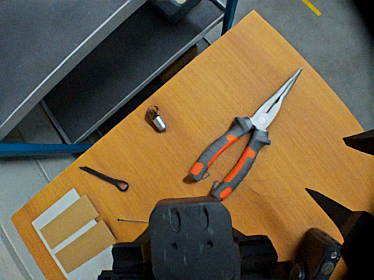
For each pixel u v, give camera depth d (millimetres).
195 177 315
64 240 388
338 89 1026
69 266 383
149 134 367
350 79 1010
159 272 118
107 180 373
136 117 375
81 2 430
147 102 372
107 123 1127
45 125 853
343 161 289
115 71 782
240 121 310
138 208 364
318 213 294
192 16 723
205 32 705
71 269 382
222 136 319
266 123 308
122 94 769
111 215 375
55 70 410
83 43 398
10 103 459
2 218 435
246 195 323
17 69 461
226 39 345
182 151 351
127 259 195
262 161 320
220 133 338
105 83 789
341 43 1029
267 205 314
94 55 808
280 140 315
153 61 748
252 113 328
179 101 358
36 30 455
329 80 1041
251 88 331
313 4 1076
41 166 667
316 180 298
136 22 774
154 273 118
